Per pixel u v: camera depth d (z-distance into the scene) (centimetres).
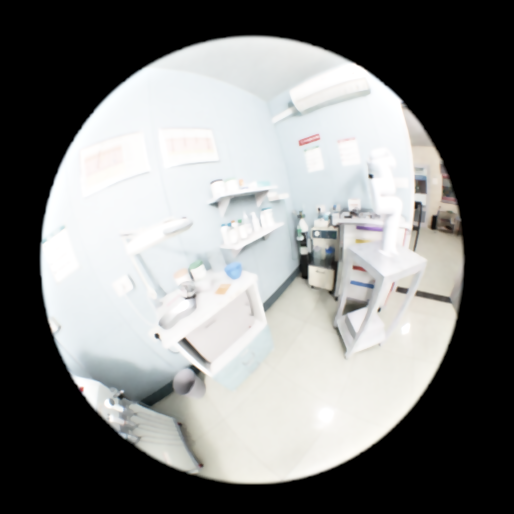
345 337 77.4
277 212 141.9
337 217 117.4
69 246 23.2
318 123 85.7
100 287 39.5
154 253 63.4
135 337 54.6
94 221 33.8
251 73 51.4
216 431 42.8
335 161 98.9
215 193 74.6
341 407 40.7
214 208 88.1
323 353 83.8
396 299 88.1
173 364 74.2
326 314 119.0
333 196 120.8
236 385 69.3
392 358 47.6
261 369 87.9
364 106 42.4
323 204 134.5
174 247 72.2
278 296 166.5
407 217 65.1
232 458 24.5
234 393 71.4
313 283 151.6
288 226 162.5
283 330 119.7
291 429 39.4
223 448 31.0
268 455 25.5
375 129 50.1
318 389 59.4
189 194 73.0
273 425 44.7
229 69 43.0
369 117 46.6
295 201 160.6
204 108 59.4
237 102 76.1
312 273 146.8
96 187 30.0
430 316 44.3
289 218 162.2
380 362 51.9
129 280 51.1
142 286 59.4
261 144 109.0
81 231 28.4
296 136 111.4
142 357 56.6
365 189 90.2
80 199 24.3
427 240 130.2
